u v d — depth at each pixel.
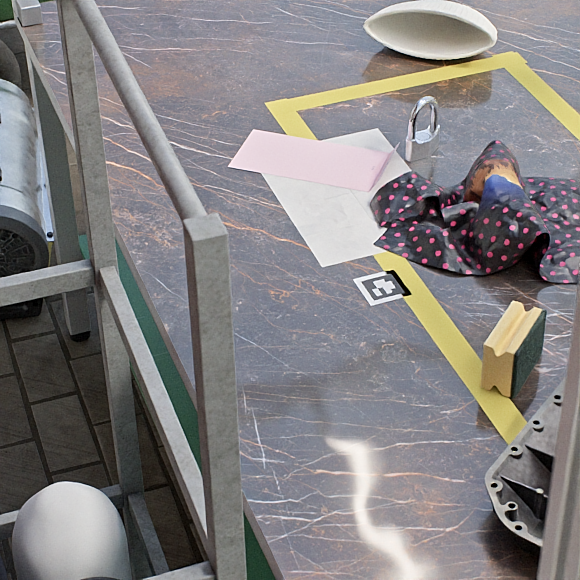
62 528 1.775
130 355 1.623
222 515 1.291
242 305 1.833
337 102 2.233
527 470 1.551
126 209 2.010
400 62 2.330
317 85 2.276
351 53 2.357
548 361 1.736
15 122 2.993
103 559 1.798
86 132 1.610
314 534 1.521
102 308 1.768
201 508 1.413
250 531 2.206
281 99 2.243
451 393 1.693
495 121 2.179
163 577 1.344
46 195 2.963
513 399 1.683
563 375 1.715
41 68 2.337
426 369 1.728
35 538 1.782
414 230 1.933
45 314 3.016
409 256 1.906
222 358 1.177
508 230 1.848
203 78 2.301
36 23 2.457
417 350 1.756
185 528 2.530
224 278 1.127
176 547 2.493
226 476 1.263
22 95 3.111
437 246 1.891
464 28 2.397
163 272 1.892
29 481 2.626
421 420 1.657
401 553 1.497
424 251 1.899
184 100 2.246
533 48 2.360
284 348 1.764
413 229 1.935
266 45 2.385
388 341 1.771
